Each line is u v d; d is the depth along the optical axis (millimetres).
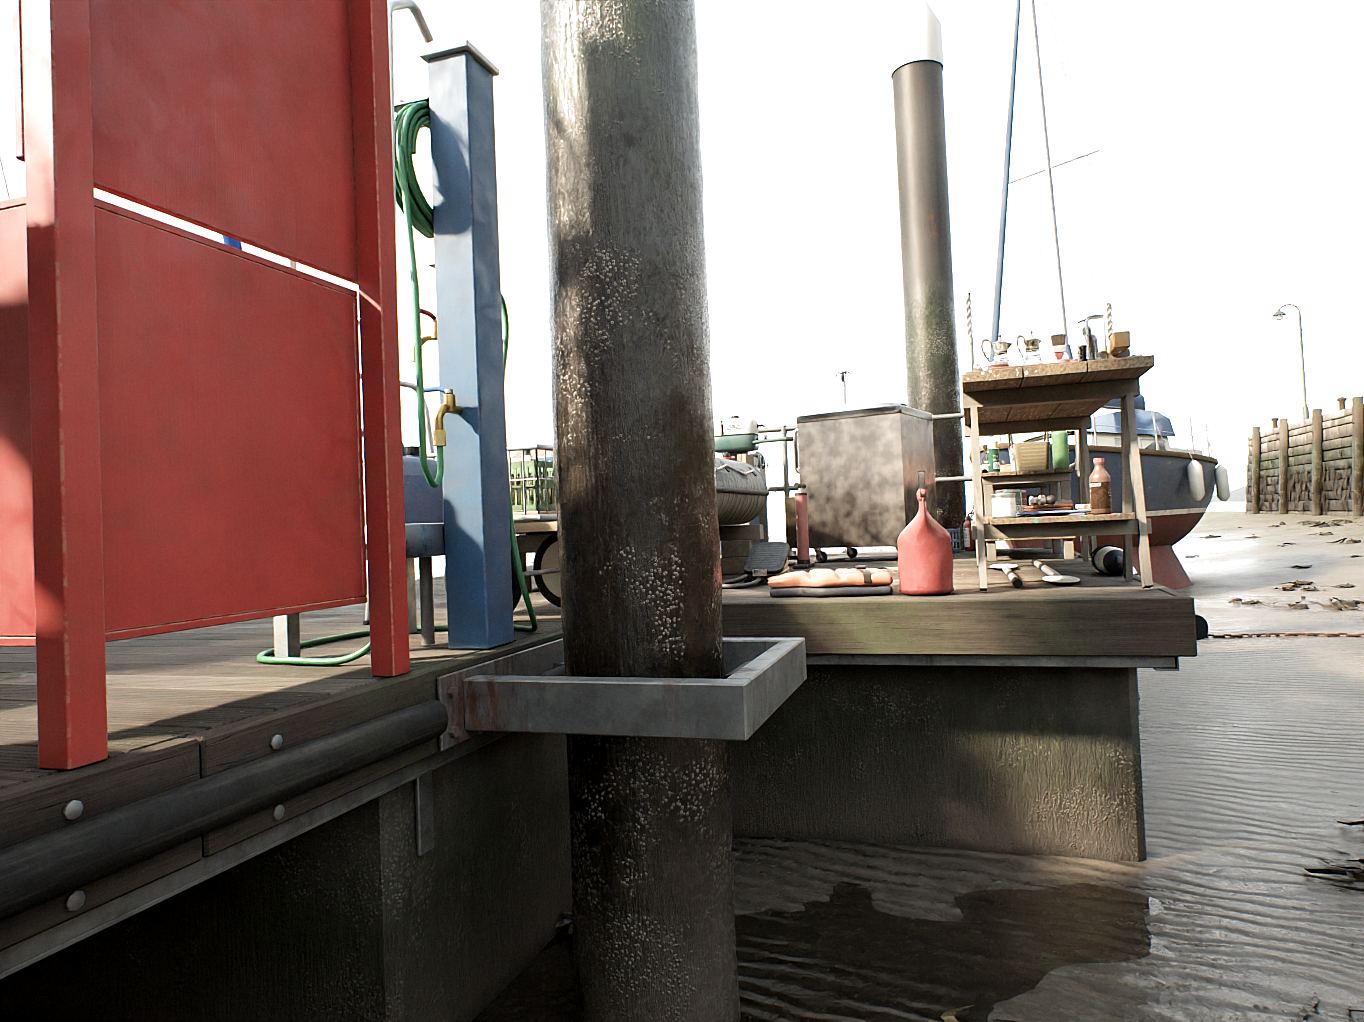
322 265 1832
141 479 1406
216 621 1532
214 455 1545
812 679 3475
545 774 2744
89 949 2302
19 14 1259
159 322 1452
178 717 1556
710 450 2246
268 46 1717
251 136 1663
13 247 1341
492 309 2370
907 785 3357
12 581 1333
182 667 2187
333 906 2065
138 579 1393
